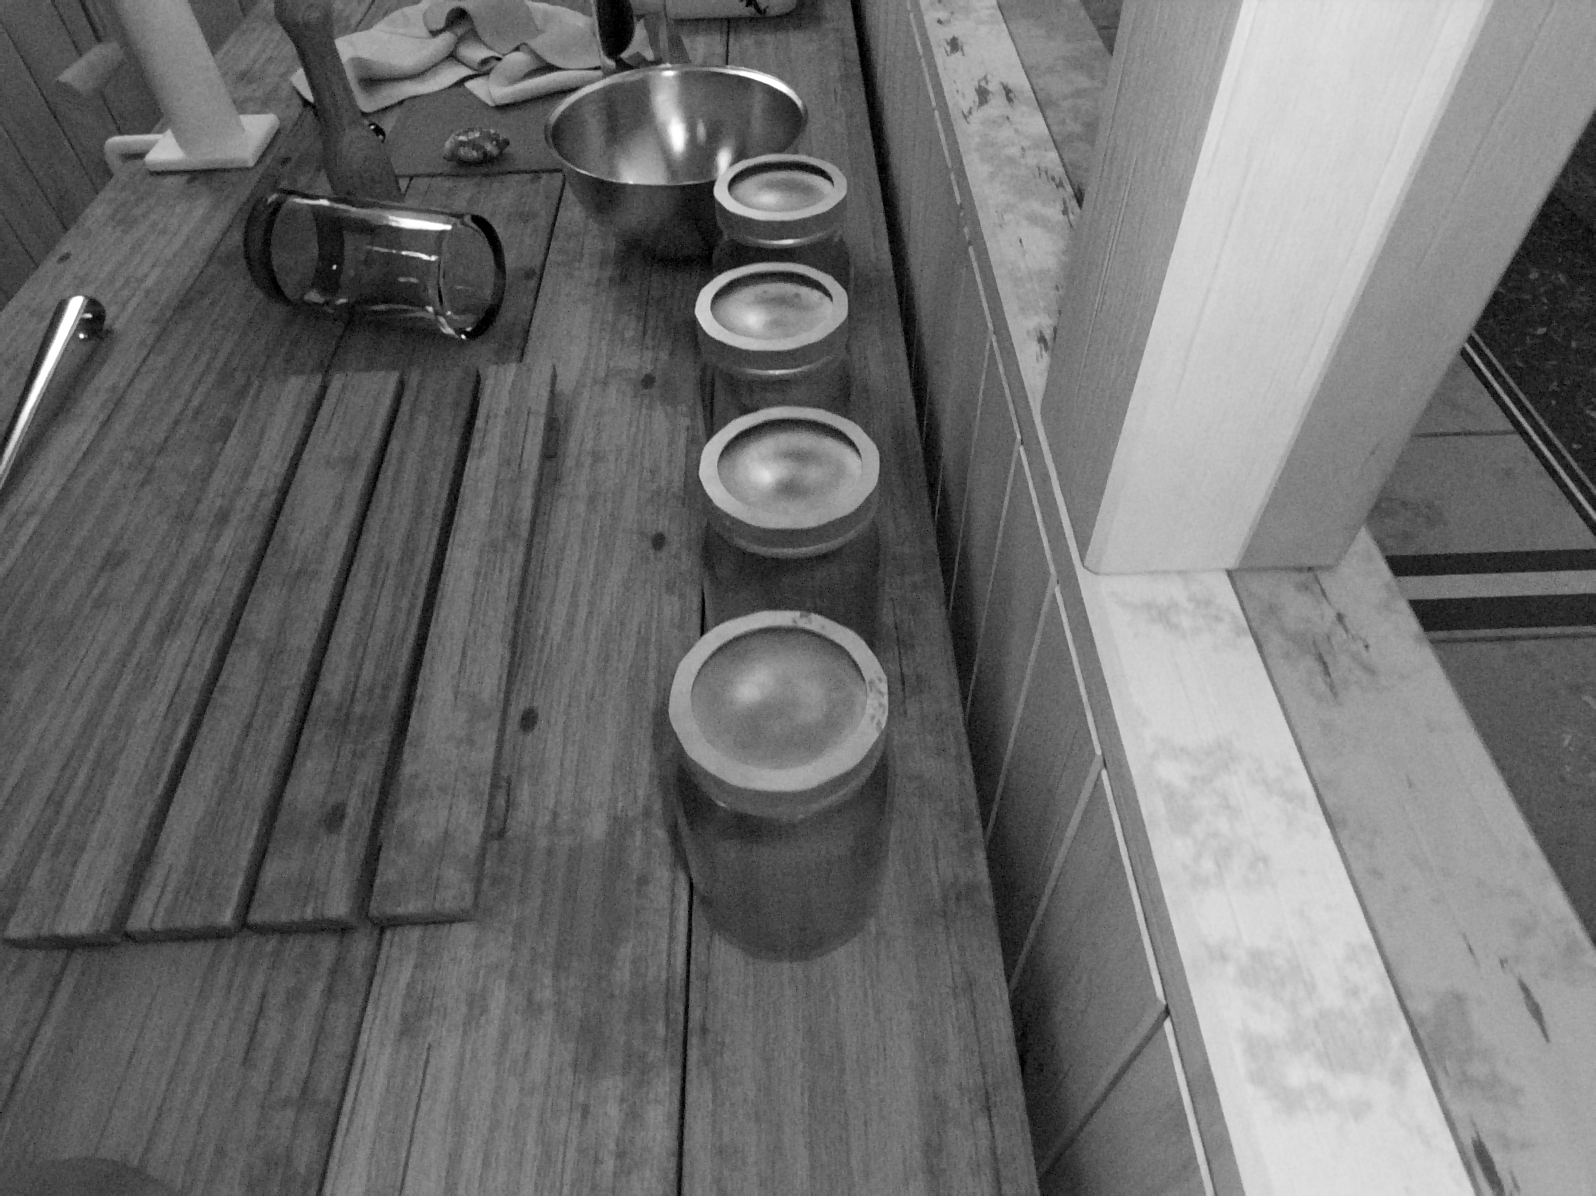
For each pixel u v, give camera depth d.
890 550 0.555
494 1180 0.361
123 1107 0.379
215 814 0.436
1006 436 0.470
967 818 0.449
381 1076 0.385
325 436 0.596
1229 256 0.258
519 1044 0.391
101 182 1.500
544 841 0.447
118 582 0.552
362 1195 0.359
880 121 1.008
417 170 0.839
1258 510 0.326
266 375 0.669
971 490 0.567
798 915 0.422
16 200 1.517
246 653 0.493
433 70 0.956
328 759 0.453
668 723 0.485
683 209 0.665
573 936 0.418
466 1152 0.367
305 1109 0.378
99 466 0.614
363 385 0.627
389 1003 0.402
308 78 0.704
